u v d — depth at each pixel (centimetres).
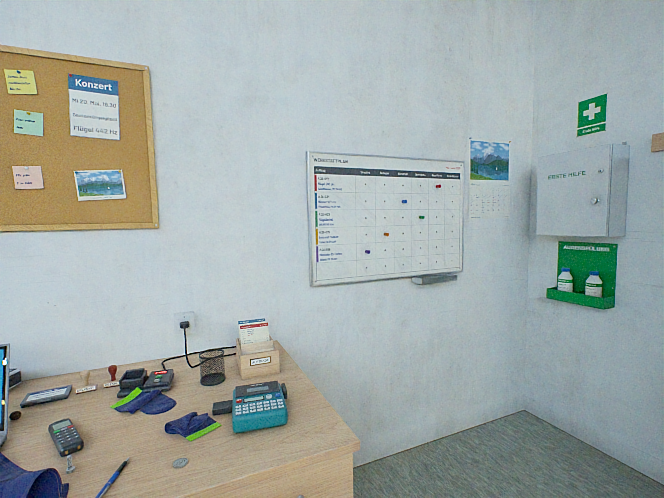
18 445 84.2
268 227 151.4
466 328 202.8
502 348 216.2
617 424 178.8
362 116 165.8
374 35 165.3
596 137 180.6
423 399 193.5
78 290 125.1
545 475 169.9
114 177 125.9
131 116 126.8
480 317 206.7
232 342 148.6
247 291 149.7
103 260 127.5
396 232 175.3
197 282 141.2
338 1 156.8
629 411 173.6
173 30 131.3
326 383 168.3
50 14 116.4
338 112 160.7
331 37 156.7
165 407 99.2
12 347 118.7
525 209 215.6
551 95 201.0
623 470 172.2
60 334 123.9
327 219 159.5
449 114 186.6
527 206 216.1
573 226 178.1
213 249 142.8
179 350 140.3
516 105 206.1
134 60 127.0
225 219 143.9
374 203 168.9
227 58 139.7
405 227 177.2
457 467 176.6
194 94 135.8
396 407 186.4
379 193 169.6
